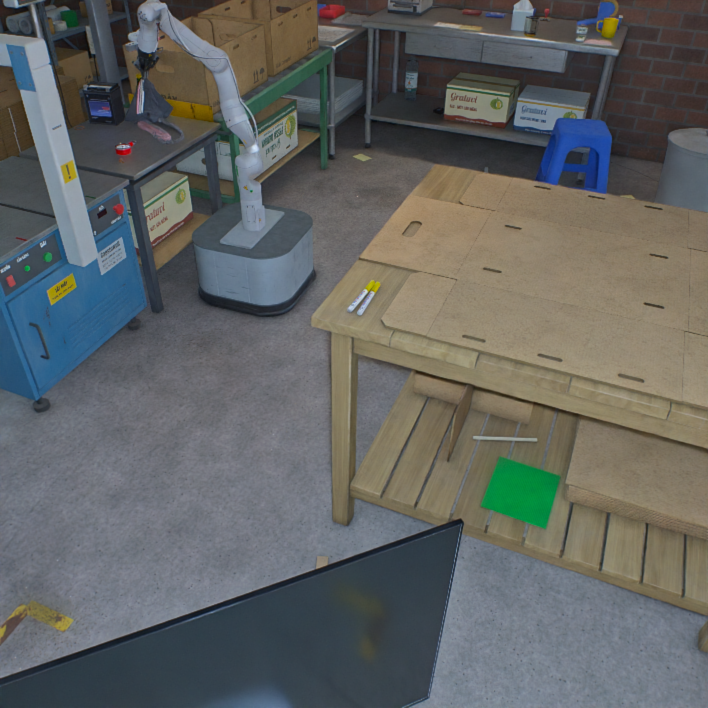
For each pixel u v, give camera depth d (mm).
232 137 3120
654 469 1919
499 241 1845
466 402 2057
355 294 1642
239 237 2864
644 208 2020
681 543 1791
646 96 4173
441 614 1375
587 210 2003
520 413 2128
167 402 2498
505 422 2152
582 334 1510
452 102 4212
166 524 2063
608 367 1419
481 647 1763
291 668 1261
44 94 1939
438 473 1979
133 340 2795
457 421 1967
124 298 2674
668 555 1760
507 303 1605
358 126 4816
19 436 2350
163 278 3178
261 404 2496
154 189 2944
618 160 4385
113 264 2558
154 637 1030
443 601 1343
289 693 1319
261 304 2898
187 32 2594
